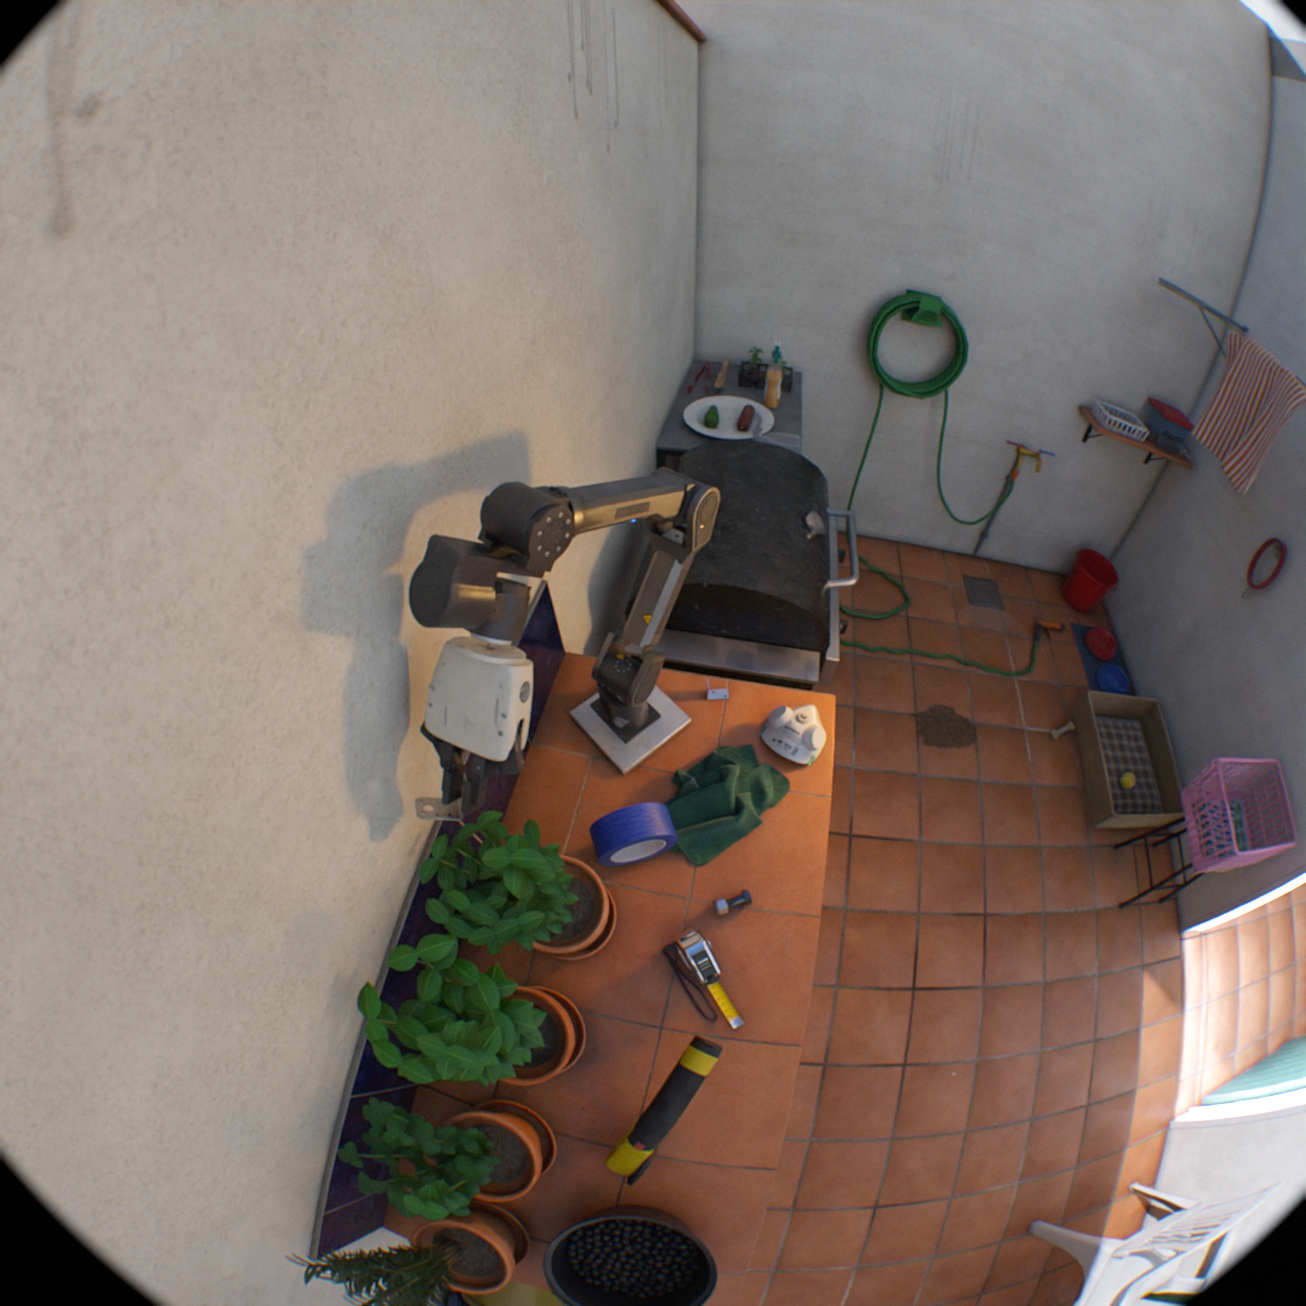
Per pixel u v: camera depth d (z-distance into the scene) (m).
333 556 0.379
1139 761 1.582
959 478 2.153
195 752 0.250
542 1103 0.501
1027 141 1.026
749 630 1.088
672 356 1.599
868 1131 0.939
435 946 0.419
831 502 2.428
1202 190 0.794
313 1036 0.328
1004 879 1.424
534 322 0.647
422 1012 0.414
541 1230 0.354
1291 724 0.879
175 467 0.214
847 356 1.879
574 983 0.626
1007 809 1.590
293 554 0.333
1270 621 1.051
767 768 0.838
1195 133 0.628
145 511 0.198
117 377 0.155
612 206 0.809
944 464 2.124
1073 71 0.726
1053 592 2.287
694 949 0.603
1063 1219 0.499
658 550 0.749
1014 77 0.853
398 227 0.342
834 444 2.195
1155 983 1.032
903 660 2.037
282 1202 0.182
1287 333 0.786
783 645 1.102
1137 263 1.173
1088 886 1.350
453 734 0.484
